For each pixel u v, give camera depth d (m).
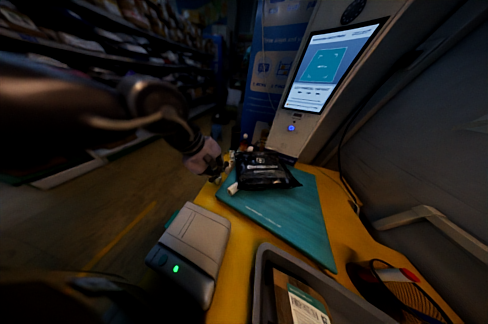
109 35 1.392
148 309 0.212
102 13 1.383
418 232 0.456
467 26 0.530
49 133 0.090
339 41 0.397
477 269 0.381
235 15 3.627
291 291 0.287
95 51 1.364
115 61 1.711
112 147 1.657
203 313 0.311
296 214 0.463
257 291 0.293
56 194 1.285
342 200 0.597
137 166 1.630
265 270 0.366
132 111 0.115
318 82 0.460
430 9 0.610
